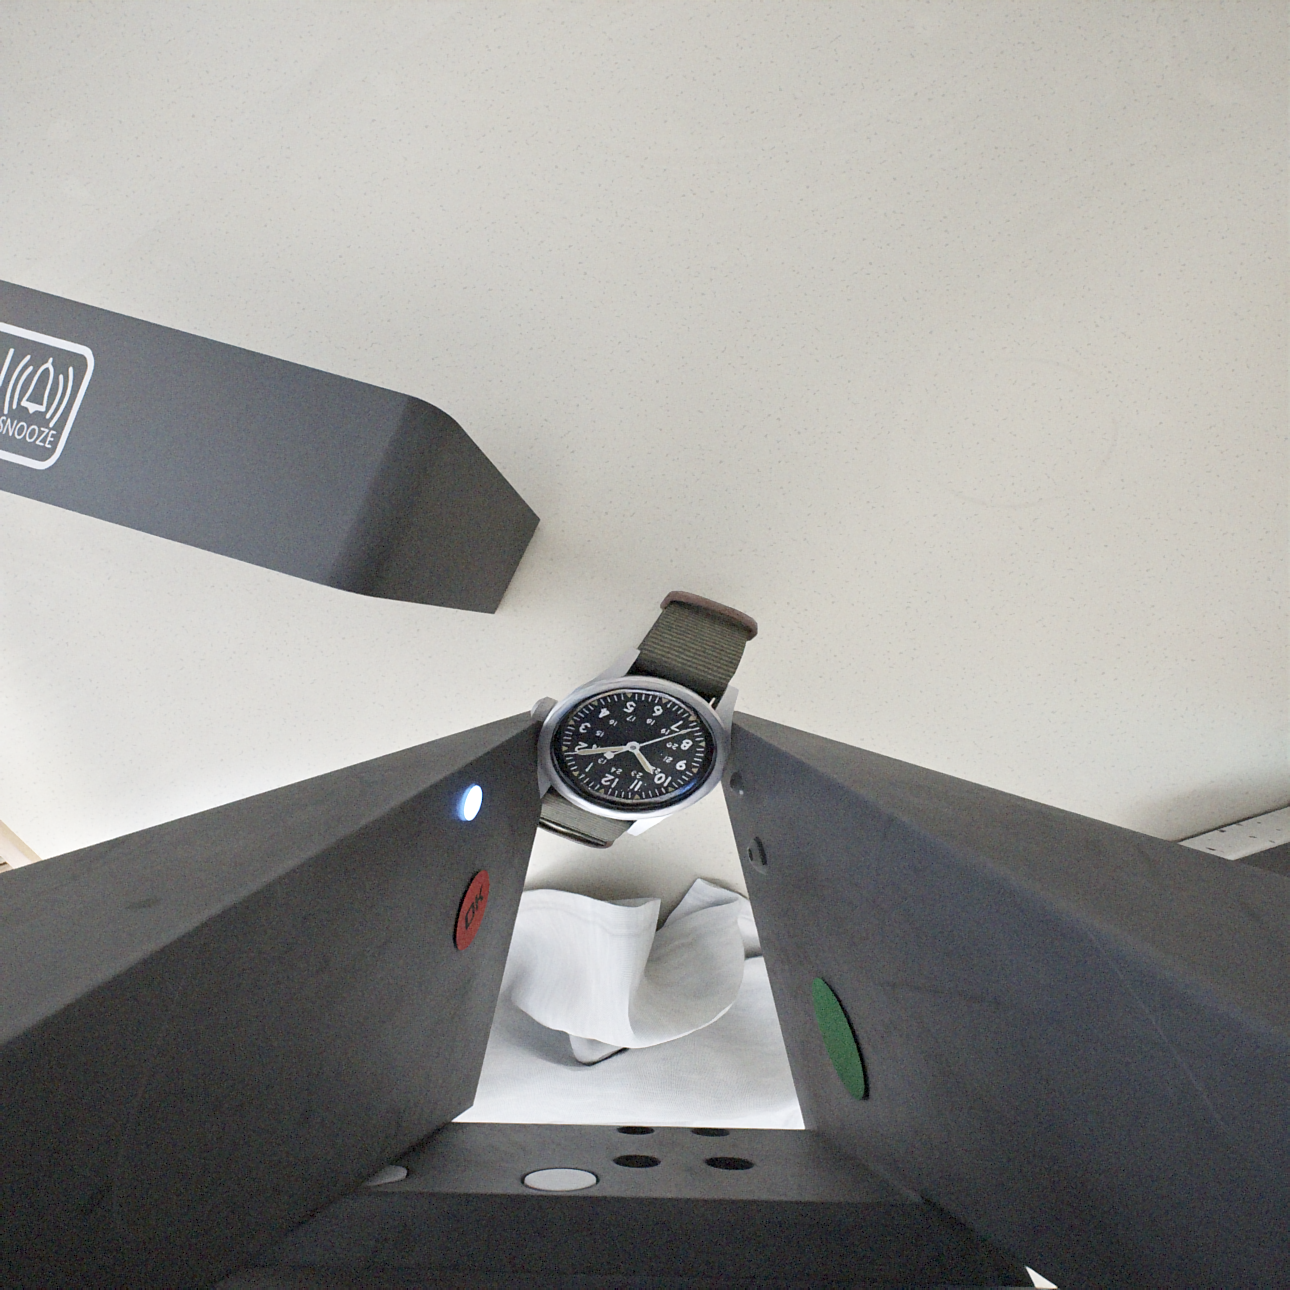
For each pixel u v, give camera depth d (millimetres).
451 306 130
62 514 140
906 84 121
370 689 139
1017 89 120
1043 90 120
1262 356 122
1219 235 120
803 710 133
